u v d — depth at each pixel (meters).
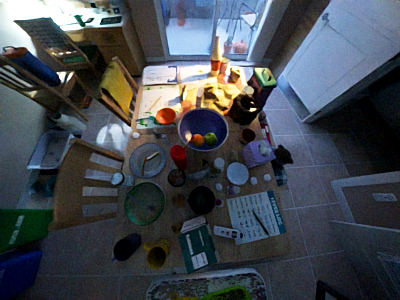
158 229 0.572
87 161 0.576
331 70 1.269
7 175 1.085
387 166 1.547
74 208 0.471
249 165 0.669
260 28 1.730
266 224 0.595
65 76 1.375
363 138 1.719
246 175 0.646
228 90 0.928
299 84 1.669
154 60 2.199
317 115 1.603
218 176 0.684
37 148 1.328
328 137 1.698
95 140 1.550
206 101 0.872
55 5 1.349
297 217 1.272
